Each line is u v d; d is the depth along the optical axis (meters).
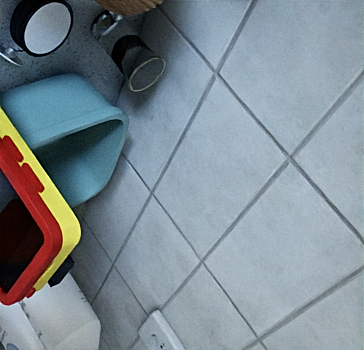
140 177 0.605
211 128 0.475
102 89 0.548
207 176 0.506
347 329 0.437
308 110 0.384
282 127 0.409
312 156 0.397
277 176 0.433
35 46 0.400
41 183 0.328
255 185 0.457
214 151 0.483
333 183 0.391
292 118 0.398
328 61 0.357
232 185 0.481
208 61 0.446
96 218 0.740
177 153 0.530
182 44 0.464
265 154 0.434
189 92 0.480
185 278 0.609
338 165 0.382
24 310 0.620
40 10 0.380
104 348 0.902
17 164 0.328
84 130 0.551
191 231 0.563
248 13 0.395
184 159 0.525
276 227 0.456
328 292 0.437
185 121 0.501
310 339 0.477
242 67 0.419
